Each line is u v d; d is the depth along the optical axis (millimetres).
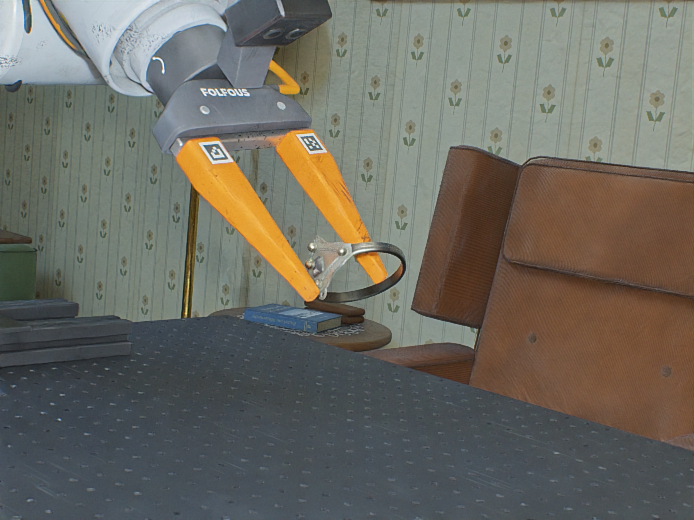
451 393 1293
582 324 2281
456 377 2429
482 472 1009
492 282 2474
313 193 692
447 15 2697
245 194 637
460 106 2675
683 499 983
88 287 3862
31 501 845
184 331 1505
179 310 3491
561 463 1058
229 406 1153
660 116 2301
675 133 2278
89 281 3856
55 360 1270
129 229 3677
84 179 3864
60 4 710
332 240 2997
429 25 2738
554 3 2478
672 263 2110
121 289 3718
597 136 2408
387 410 1193
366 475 971
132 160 3656
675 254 2109
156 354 1356
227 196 631
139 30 681
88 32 690
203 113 656
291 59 3097
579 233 2263
